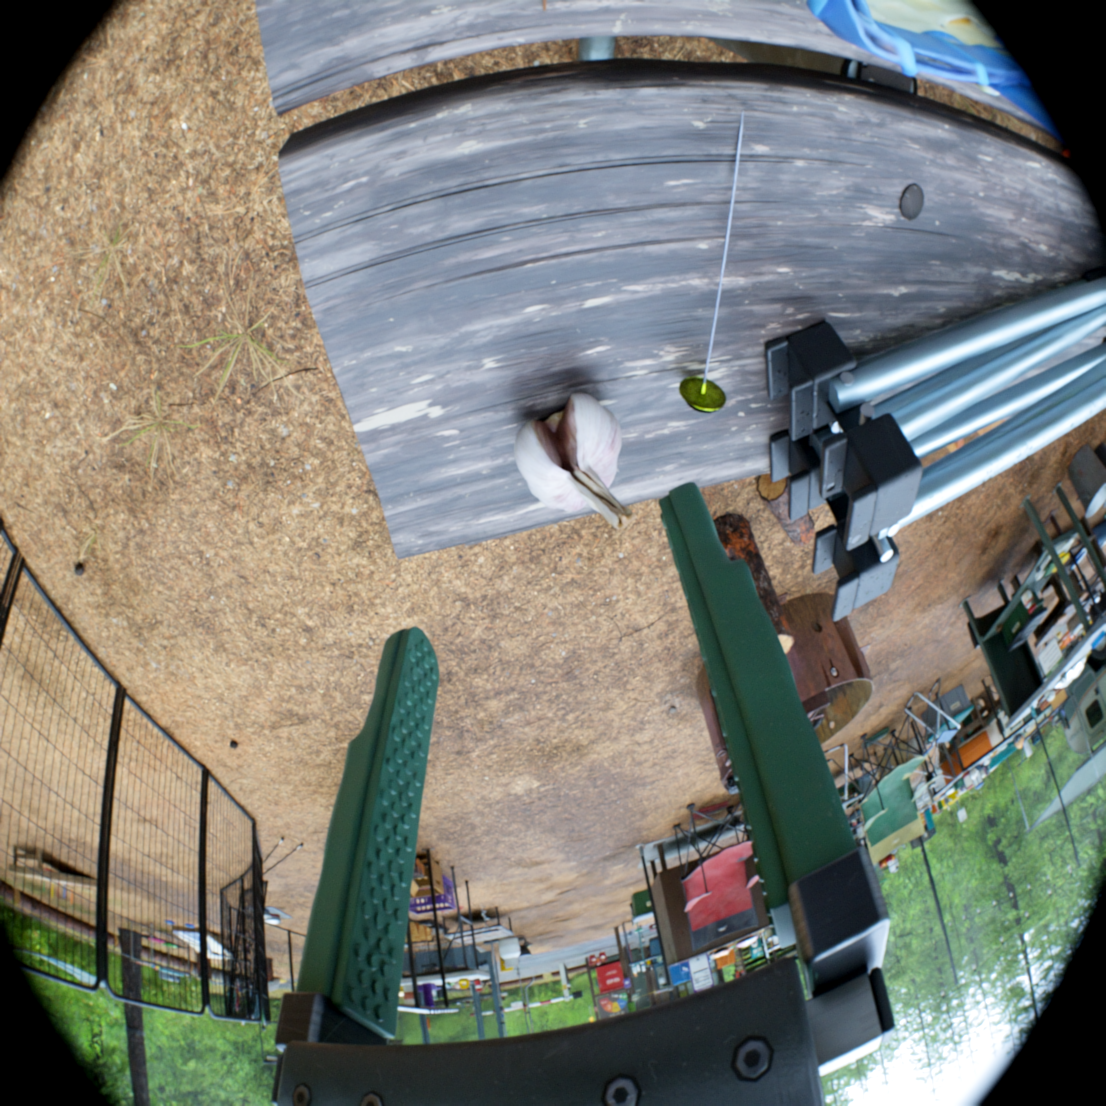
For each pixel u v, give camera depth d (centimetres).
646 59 20.7
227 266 87.2
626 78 19.1
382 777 12.3
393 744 13.3
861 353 31.2
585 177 21.8
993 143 20.3
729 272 26.1
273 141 74.5
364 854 10.7
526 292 25.2
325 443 121.7
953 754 483.8
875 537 27.0
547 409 30.4
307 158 18.5
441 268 23.5
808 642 204.9
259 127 71.9
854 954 5.6
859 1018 5.4
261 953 257.7
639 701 247.4
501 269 24.2
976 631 267.9
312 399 113.0
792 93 19.5
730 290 26.9
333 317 23.8
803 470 32.8
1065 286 27.2
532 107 19.2
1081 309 22.7
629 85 19.2
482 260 23.7
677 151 21.4
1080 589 268.1
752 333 29.0
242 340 98.4
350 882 10.3
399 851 11.8
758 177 22.5
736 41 32.1
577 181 21.8
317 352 105.7
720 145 21.3
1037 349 24.1
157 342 91.9
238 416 110.3
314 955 9.2
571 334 27.3
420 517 33.9
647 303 26.8
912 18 9.7
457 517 34.5
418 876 333.5
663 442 33.7
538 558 165.2
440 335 25.9
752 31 17.4
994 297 28.8
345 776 12.8
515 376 28.4
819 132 20.9
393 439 29.5
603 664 216.6
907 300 28.6
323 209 20.2
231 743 205.2
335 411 116.6
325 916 9.8
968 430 30.0
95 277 76.9
